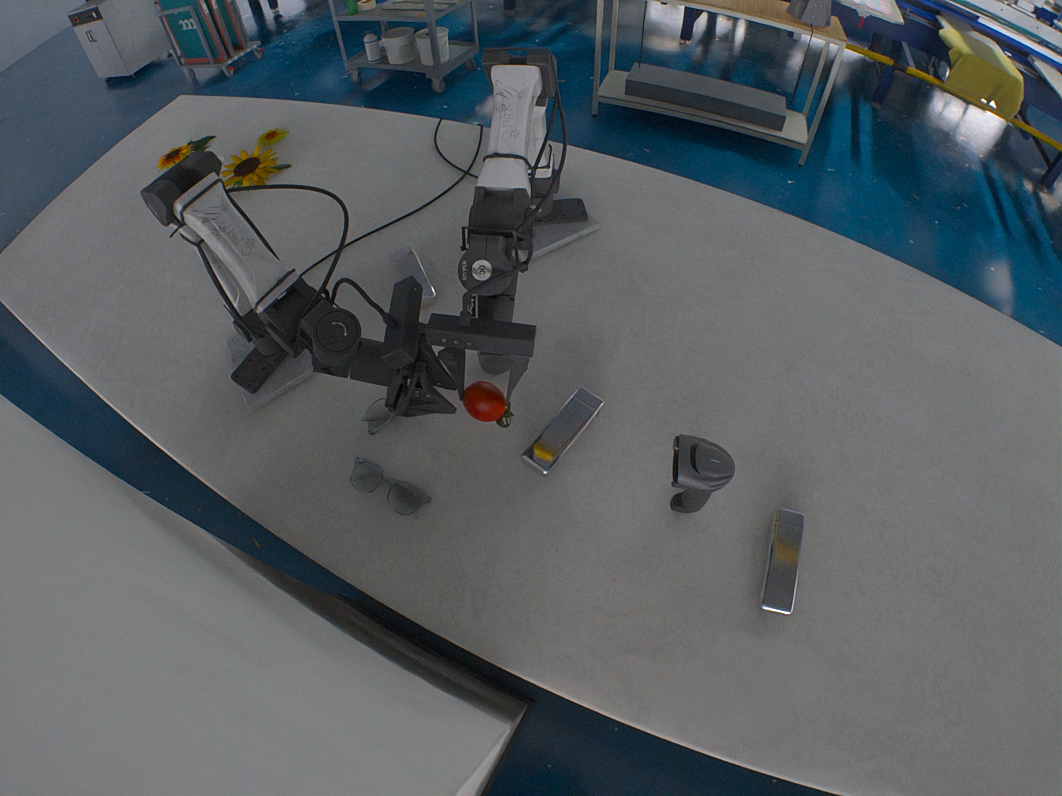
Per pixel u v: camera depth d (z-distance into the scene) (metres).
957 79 1.984
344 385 0.865
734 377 0.856
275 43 3.836
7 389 1.873
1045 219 2.441
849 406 0.822
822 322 0.917
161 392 0.869
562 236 1.013
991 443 0.770
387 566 0.706
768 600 0.641
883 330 0.910
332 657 0.428
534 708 1.273
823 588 0.667
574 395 0.815
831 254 1.016
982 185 2.572
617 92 2.615
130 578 0.235
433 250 1.026
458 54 2.921
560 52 3.255
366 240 1.052
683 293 0.955
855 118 2.879
